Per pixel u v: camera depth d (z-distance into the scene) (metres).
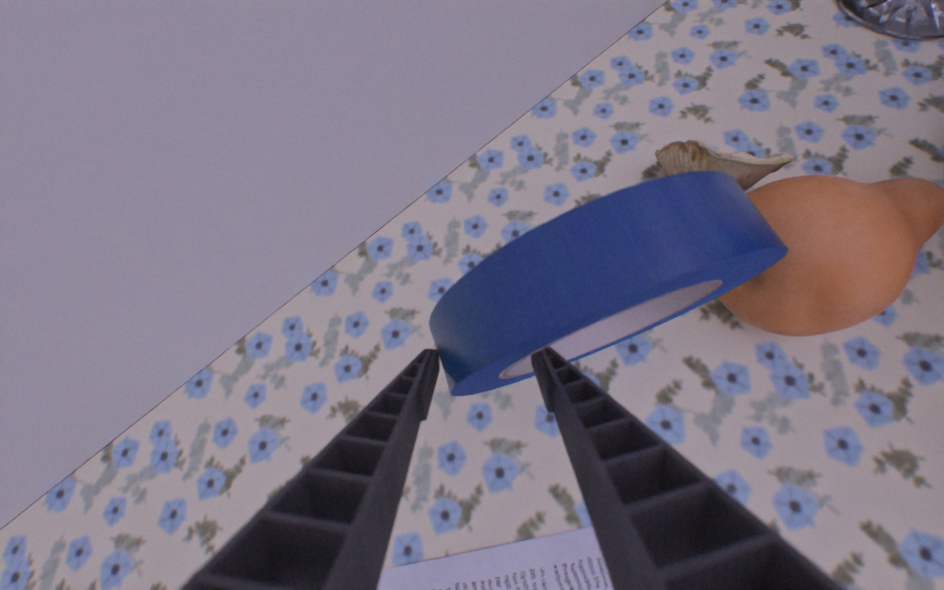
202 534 0.182
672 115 0.224
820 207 0.128
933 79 0.209
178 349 0.188
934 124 0.200
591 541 0.159
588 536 0.160
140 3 0.094
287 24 0.119
